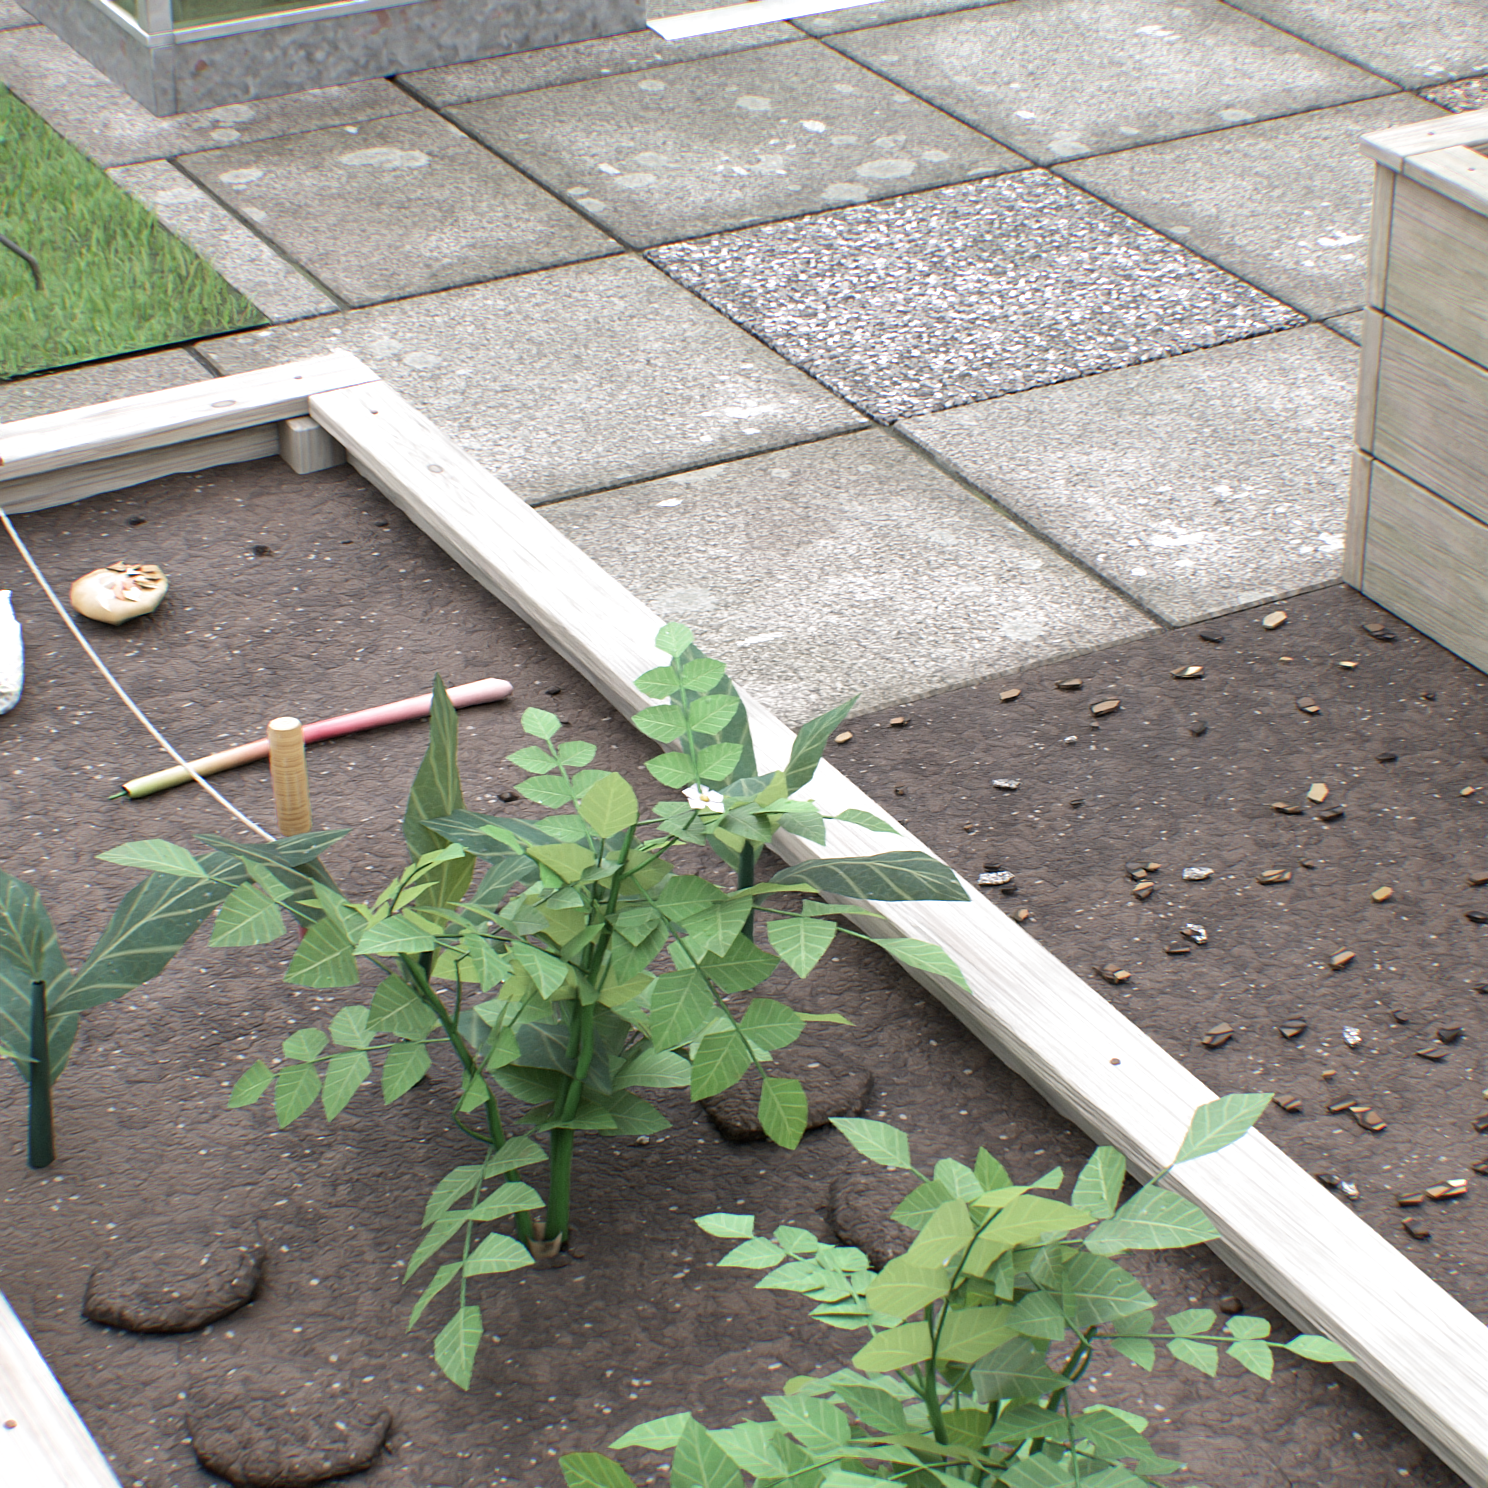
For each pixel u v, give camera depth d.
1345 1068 3.193
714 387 4.425
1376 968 3.329
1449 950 3.354
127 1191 2.317
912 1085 2.414
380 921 2.087
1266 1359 1.827
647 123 5.204
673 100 5.284
